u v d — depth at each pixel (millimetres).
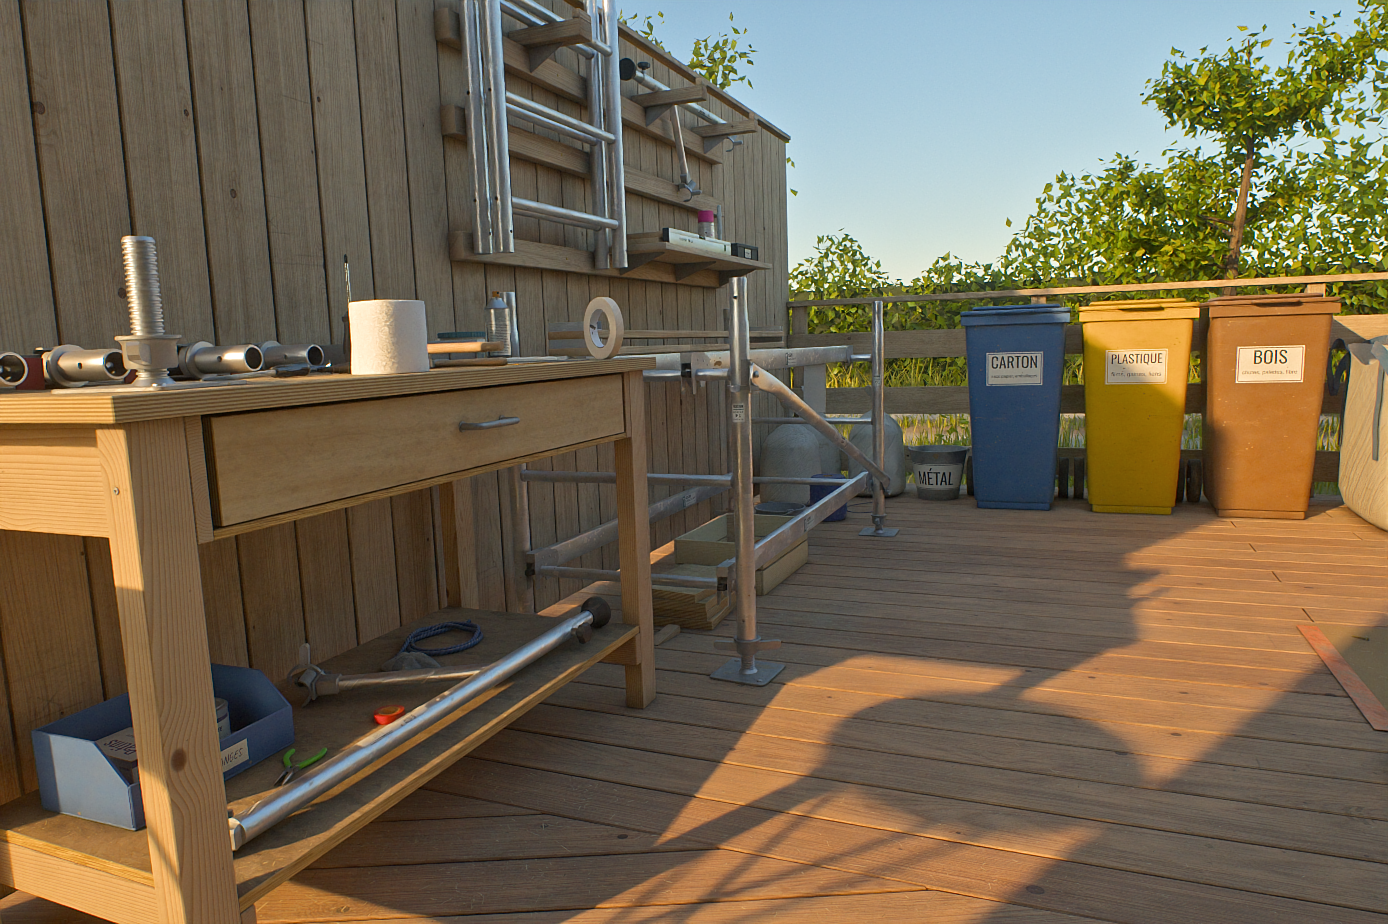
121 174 1514
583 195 2955
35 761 1277
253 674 1496
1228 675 2144
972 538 3666
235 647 1745
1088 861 1419
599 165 2861
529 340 2678
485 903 1368
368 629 2081
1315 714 1912
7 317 1354
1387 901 1286
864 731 1920
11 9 1347
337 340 1975
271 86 1796
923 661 2317
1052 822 1536
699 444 3926
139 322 1033
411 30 2172
